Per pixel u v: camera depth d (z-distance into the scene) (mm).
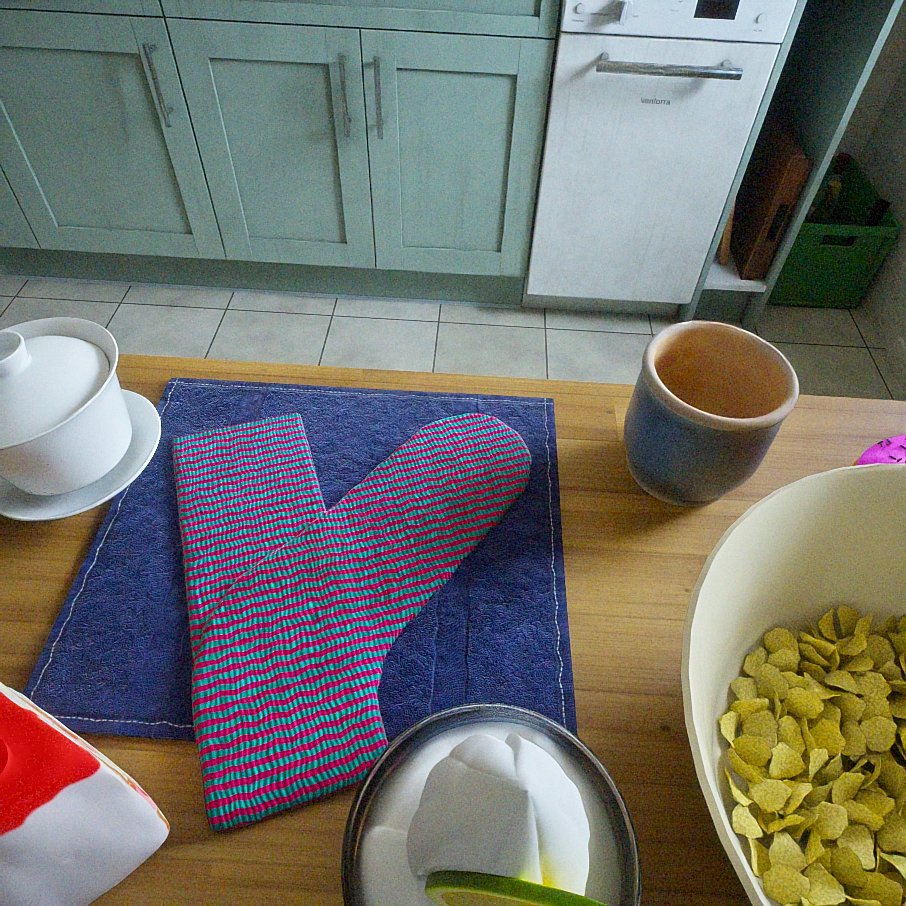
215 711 322
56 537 393
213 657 339
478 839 174
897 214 1920
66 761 256
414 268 1841
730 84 1441
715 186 1610
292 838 299
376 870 223
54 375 348
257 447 432
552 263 1791
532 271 1812
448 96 1510
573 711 335
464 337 1911
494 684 342
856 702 314
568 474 435
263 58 1464
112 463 384
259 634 348
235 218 1756
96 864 270
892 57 1920
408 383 483
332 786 305
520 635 360
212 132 1591
